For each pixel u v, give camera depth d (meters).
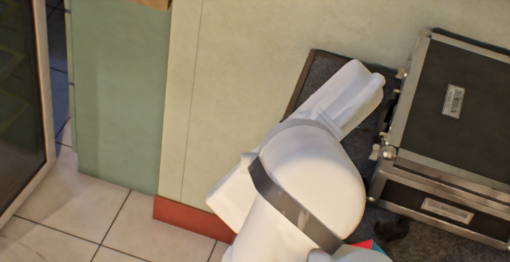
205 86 1.844
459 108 1.373
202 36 1.739
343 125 0.666
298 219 0.538
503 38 1.511
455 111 1.366
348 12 1.578
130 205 2.290
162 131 2.106
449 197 1.293
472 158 1.291
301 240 0.547
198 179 2.092
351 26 1.599
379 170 1.305
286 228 0.544
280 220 0.543
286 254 0.552
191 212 2.188
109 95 2.070
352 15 1.580
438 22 1.530
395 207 1.353
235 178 0.689
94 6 1.867
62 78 2.622
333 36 1.630
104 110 2.118
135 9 1.834
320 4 1.585
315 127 0.630
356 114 0.680
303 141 0.575
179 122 1.958
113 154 2.239
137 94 2.034
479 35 1.523
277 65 1.732
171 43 1.782
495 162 1.292
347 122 0.666
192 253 2.202
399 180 1.306
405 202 1.339
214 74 1.808
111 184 2.334
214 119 1.912
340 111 0.676
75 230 2.201
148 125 2.106
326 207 0.540
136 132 2.141
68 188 2.301
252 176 0.588
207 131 1.950
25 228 2.182
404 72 1.526
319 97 0.715
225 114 1.889
